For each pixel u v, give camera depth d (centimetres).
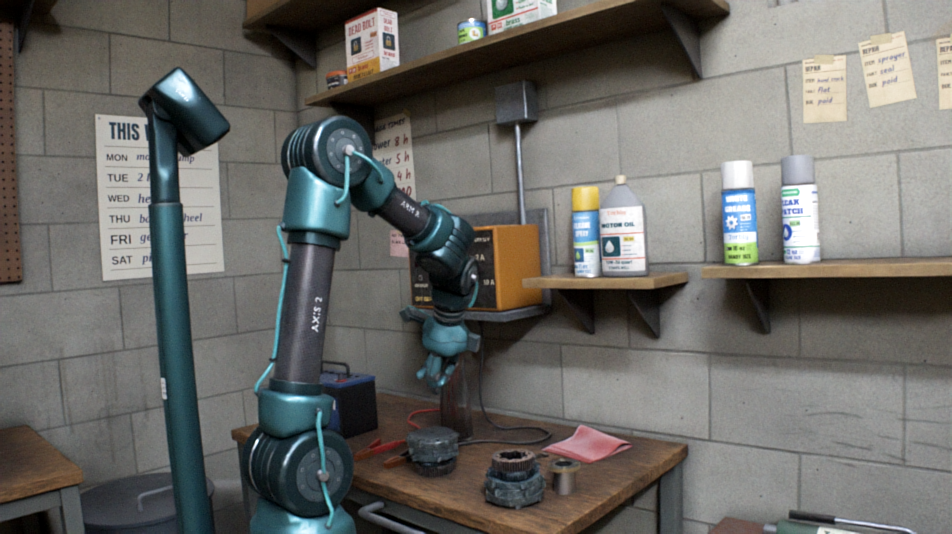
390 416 187.5
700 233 141.5
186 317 94.4
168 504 164.5
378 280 217.3
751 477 135.6
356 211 223.3
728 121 135.4
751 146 132.3
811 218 114.3
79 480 132.6
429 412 190.0
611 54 153.6
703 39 137.7
